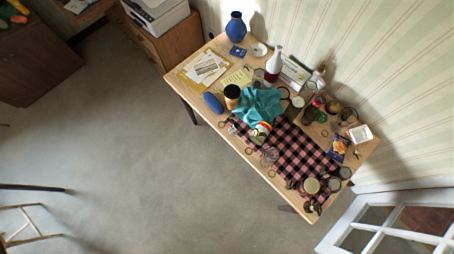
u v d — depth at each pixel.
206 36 1.782
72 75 2.134
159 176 1.761
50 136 1.910
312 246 1.550
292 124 1.073
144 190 1.726
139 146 1.850
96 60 2.186
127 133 1.893
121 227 1.632
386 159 1.124
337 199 1.656
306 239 1.569
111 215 1.664
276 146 1.030
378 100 0.906
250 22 1.217
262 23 1.146
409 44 0.656
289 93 1.116
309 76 1.094
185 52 1.771
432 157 0.881
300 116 1.087
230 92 0.967
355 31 0.767
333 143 0.999
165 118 1.928
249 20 1.210
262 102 1.075
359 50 0.811
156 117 1.934
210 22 1.559
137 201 1.698
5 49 1.567
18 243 1.296
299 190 0.935
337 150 0.977
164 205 1.684
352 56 0.857
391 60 0.736
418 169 0.987
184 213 1.661
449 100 0.681
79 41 2.270
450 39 0.577
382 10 0.647
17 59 1.658
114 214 1.666
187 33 1.616
